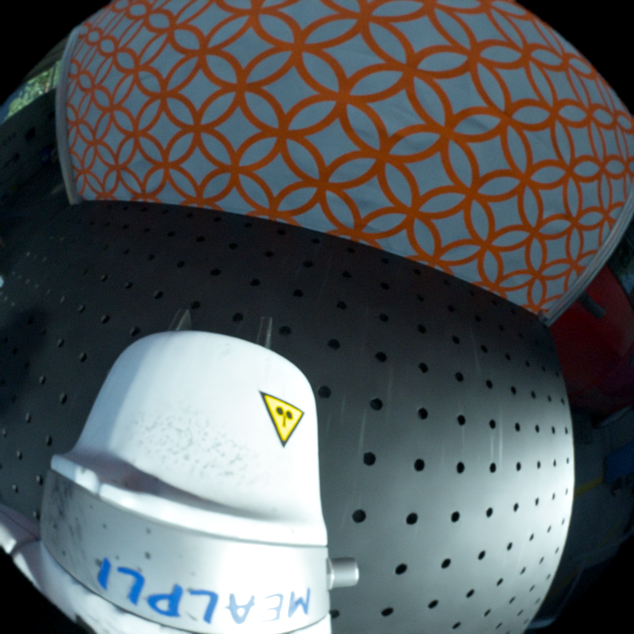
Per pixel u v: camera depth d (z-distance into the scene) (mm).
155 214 346
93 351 206
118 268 273
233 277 293
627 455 578
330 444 206
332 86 202
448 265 363
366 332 279
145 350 64
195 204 365
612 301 371
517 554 133
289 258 326
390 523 169
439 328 303
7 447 96
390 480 193
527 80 102
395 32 124
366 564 145
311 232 367
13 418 123
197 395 56
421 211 309
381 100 205
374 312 298
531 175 207
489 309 347
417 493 187
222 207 365
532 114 140
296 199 336
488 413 244
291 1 98
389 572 140
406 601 118
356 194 313
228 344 72
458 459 209
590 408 863
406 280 342
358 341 271
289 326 267
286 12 115
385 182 290
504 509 175
